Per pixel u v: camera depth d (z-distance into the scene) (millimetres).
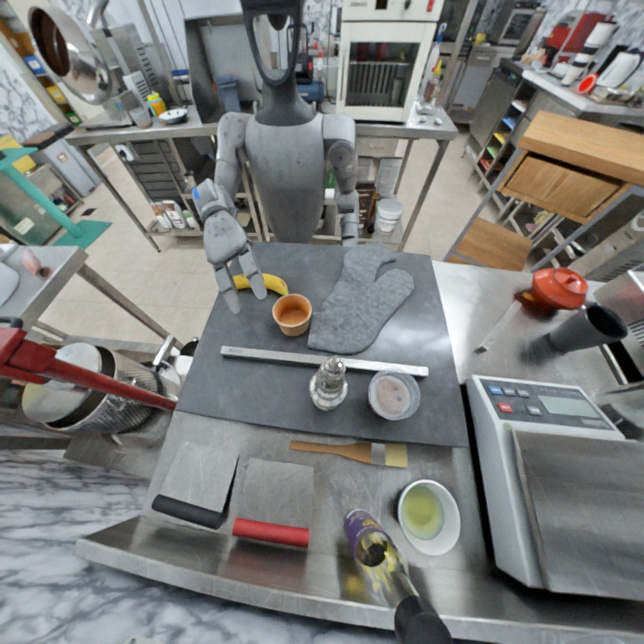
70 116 3830
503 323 408
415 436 302
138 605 183
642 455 240
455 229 1977
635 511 215
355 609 181
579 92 1277
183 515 274
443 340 370
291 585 199
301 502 292
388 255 458
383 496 300
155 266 1855
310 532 284
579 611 188
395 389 268
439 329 380
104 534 226
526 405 304
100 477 536
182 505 282
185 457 325
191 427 351
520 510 237
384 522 286
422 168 2570
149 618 173
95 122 1119
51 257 581
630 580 190
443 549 240
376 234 1605
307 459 327
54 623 150
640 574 191
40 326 1147
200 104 1000
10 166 1526
